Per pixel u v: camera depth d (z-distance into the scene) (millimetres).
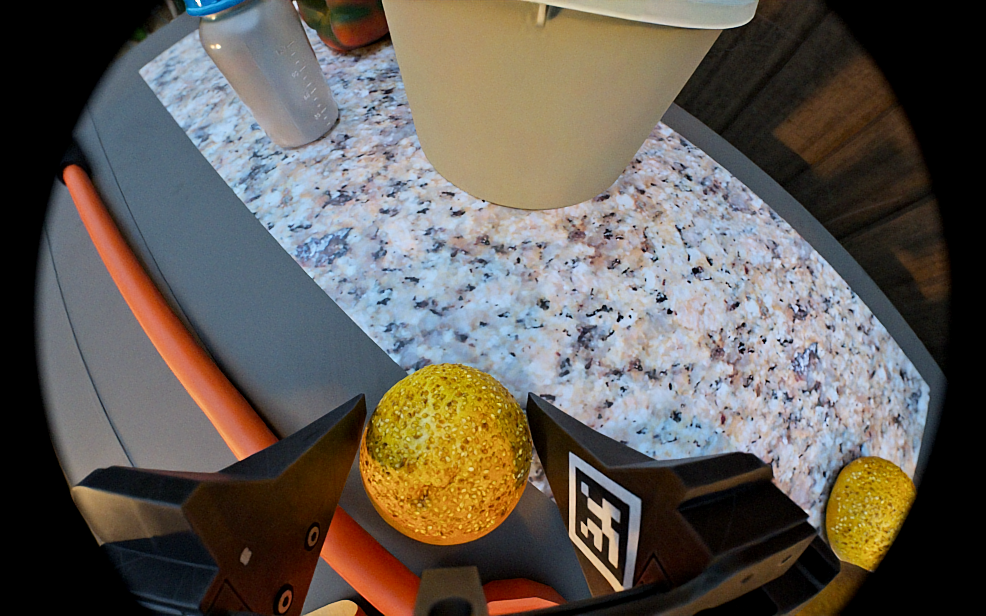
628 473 62
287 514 60
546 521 123
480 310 146
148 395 124
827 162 205
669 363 145
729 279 161
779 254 170
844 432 139
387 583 86
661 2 55
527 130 107
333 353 138
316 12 169
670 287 157
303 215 156
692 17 59
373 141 172
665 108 112
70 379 120
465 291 149
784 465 132
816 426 139
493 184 145
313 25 177
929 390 150
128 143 171
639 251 161
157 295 126
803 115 199
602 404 137
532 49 75
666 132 191
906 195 171
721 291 158
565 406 136
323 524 76
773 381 145
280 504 58
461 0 66
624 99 93
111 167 163
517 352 142
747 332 152
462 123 114
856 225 225
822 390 145
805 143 216
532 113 99
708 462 52
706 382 143
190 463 117
